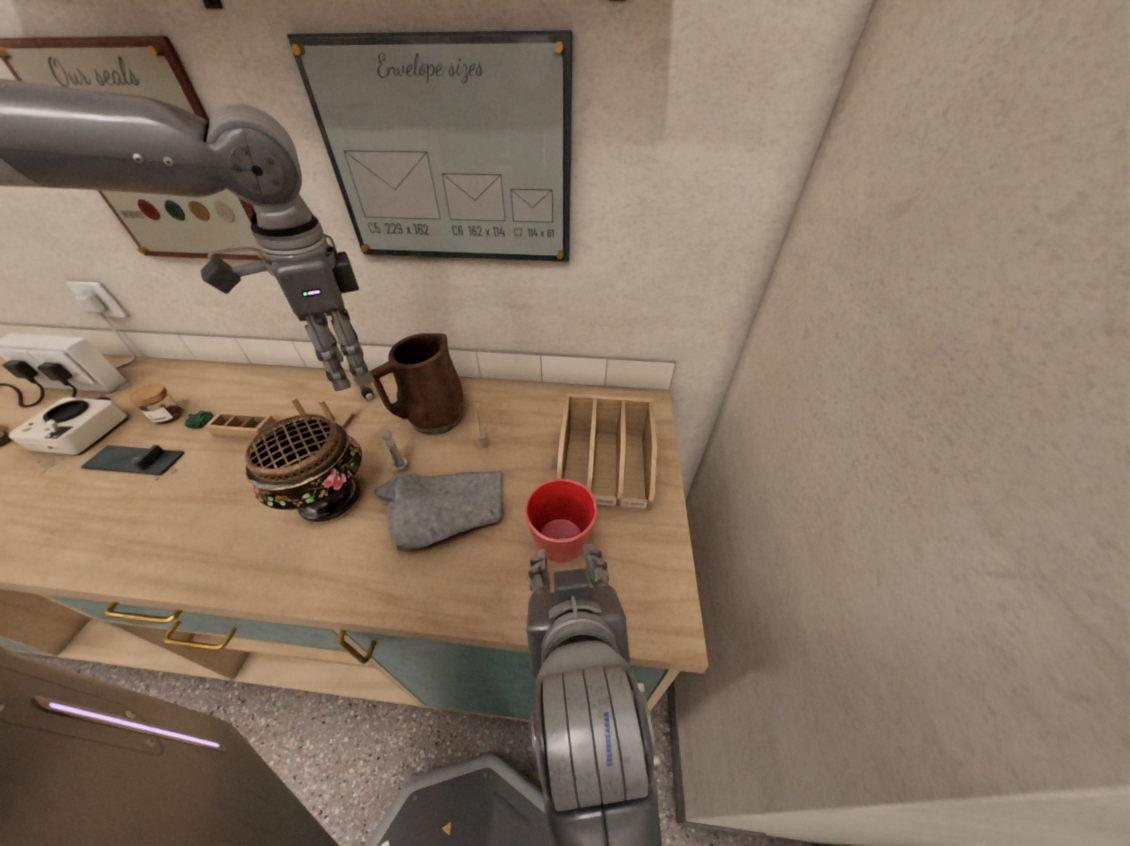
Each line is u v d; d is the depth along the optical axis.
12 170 0.286
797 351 0.601
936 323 0.358
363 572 0.608
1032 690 0.262
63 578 0.605
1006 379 0.293
